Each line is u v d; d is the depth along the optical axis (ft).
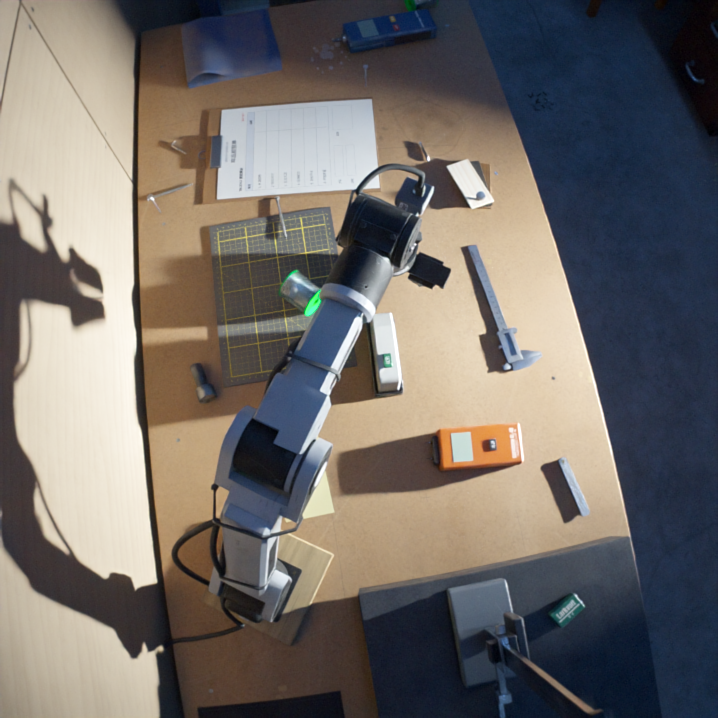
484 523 2.975
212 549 1.976
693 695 4.980
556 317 3.296
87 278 2.700
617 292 6.226
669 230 6.453
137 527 2.808
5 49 2.013
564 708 1.365
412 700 2.454
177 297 3.354
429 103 3.737
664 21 7.492
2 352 1.847
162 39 3.960
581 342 3.252
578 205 6.543
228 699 2.722
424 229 3.462
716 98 6.315
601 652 2.495
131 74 3.796
